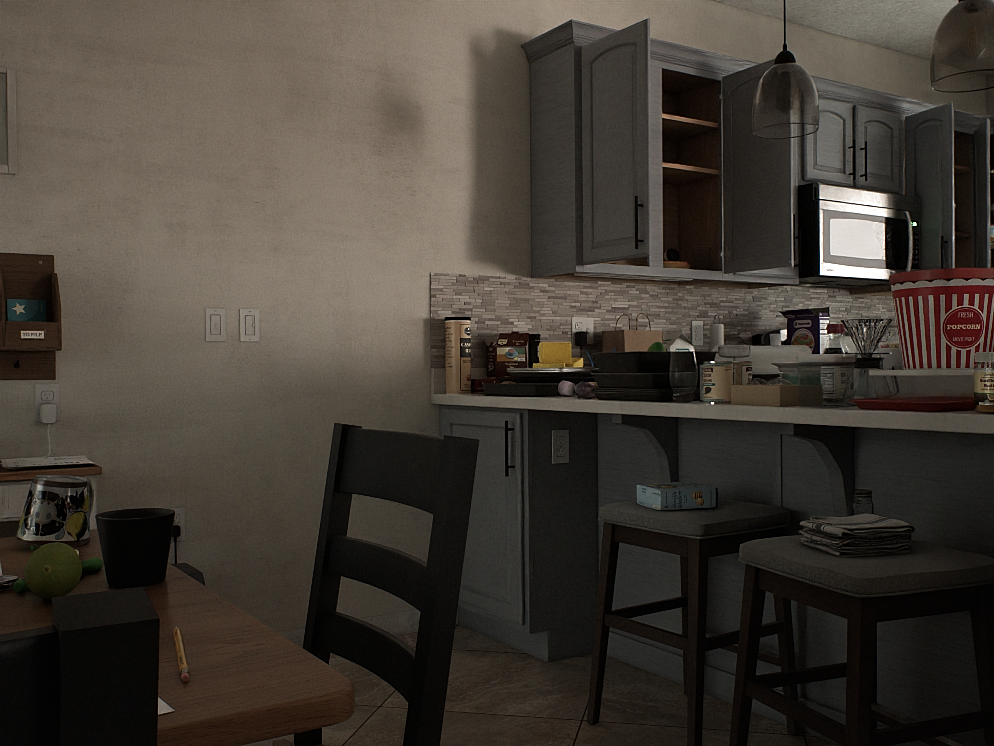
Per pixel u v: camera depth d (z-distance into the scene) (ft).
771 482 9.104
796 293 16.101
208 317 10.815
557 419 10.976
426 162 12.329
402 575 4.205
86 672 1.092
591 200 12.232
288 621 11.349
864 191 14.909
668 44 13.051
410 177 12.205
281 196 11.290
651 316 14.371
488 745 8.532
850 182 15.211
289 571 11.354
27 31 9.833
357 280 11.815
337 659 11.100
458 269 12.589
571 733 8.794
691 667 8.034
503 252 12.966
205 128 10.810
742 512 8.426
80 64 10.105
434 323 12.376
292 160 11.362
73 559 3.501
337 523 4.776
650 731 8.824
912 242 15.260
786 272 14.414
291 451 11.364
